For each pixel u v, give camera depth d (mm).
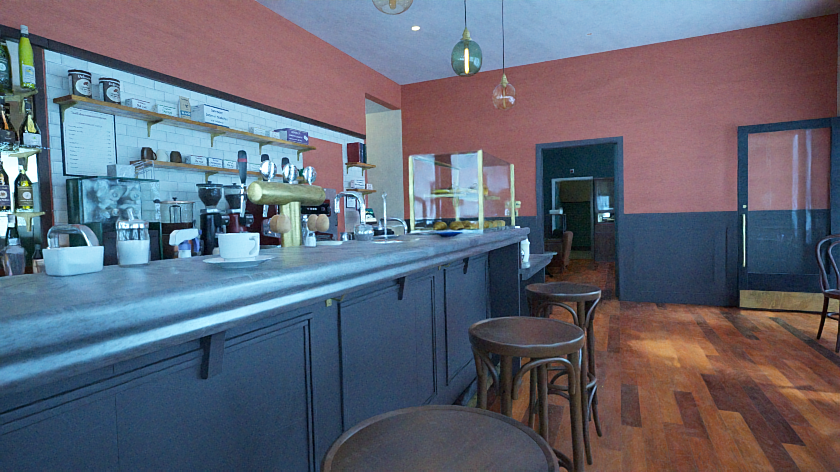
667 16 4769
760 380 2999
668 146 5513
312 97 4966
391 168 7120
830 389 2821
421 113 6860
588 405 2097
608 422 2457
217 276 769
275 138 4115
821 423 2382
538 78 6117
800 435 2263
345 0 4235
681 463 2040
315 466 1315
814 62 4897
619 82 5705
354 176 5726
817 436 2248
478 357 1499
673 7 4561
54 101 2653
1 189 2330
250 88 4128
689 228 5454
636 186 5680
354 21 4690
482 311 2972
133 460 835
